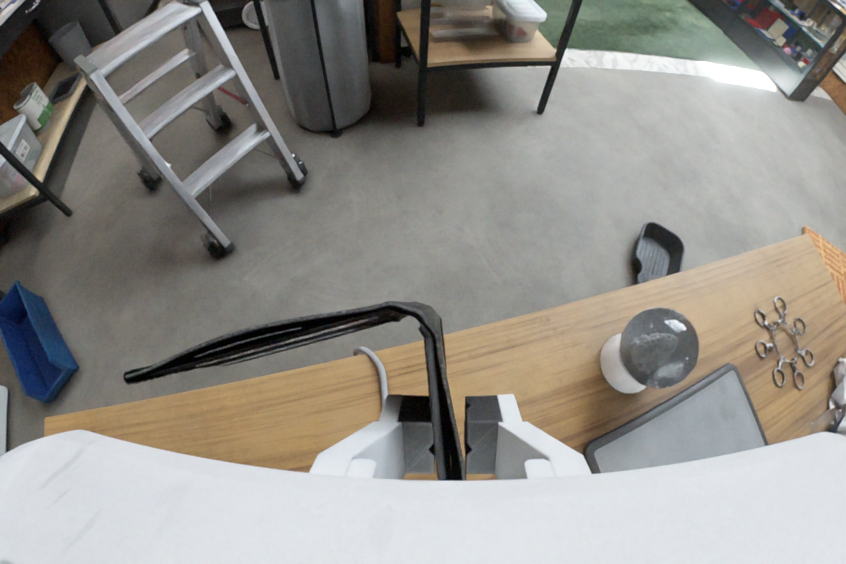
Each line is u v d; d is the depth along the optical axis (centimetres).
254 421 27.2
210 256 131.9
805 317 34.5
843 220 173.1
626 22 239.9
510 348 31.1
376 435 8.7
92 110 169.5
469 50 141.0
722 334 32.8
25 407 98.8
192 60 114.3
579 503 5.2
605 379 30.4
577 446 28.0
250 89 108.7
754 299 34.9
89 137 159.1
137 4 194.3
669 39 236.2
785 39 218.4
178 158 152.3
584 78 194.2
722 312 33.9
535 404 29.3
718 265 36.3
